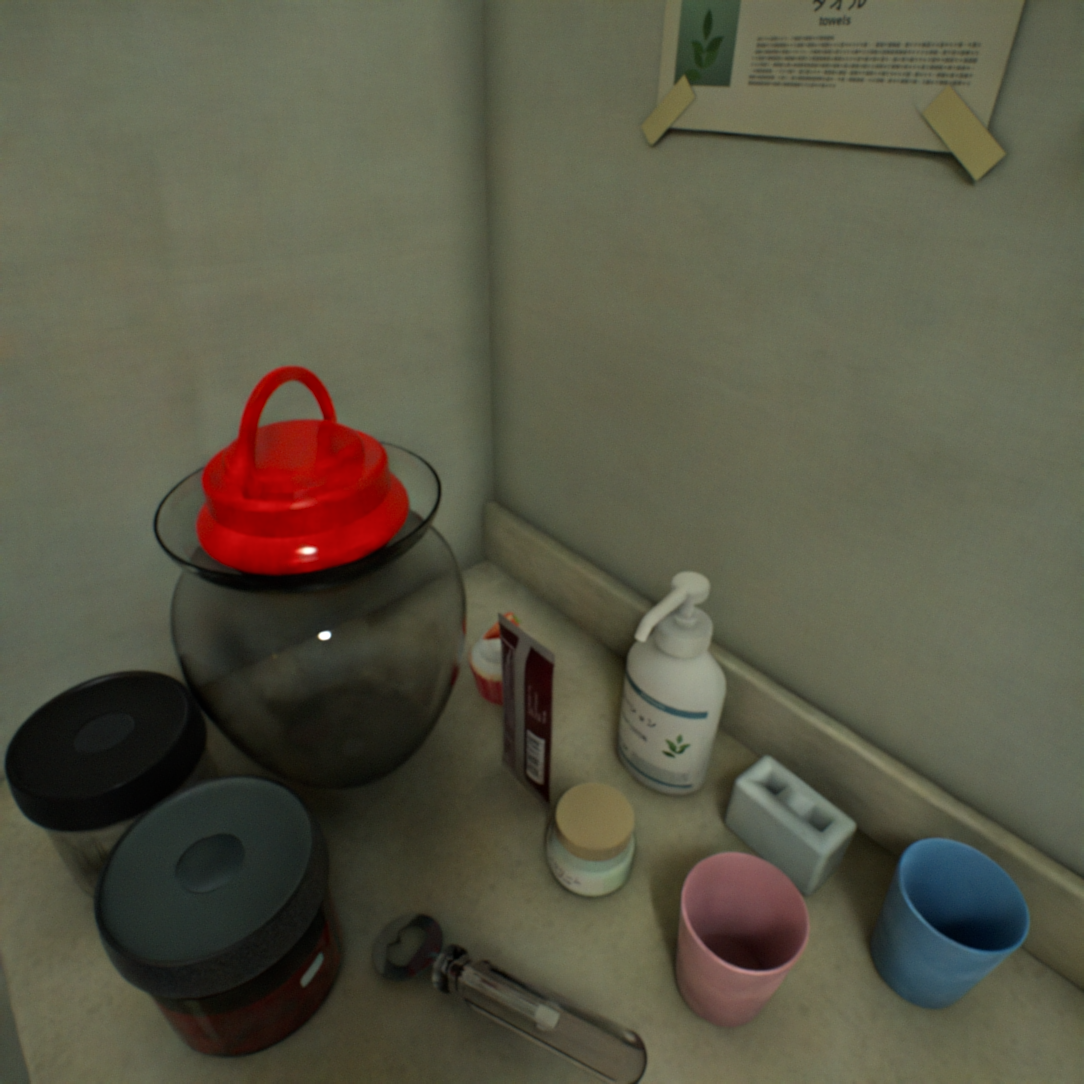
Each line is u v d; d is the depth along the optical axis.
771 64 0.393
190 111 0.450
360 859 0.506
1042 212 0.327
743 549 0.544
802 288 0.431
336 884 0.489
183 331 0.506
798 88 0.387
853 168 0.383
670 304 0.512
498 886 0.491
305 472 0.421
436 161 0.577
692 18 0.417
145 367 0.499
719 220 0.457
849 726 0.526
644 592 0.653
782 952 0.415
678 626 0.492
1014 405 0.365
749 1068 0.401
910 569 0.444
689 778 0.542
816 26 0.368
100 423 0.495
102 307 0.466
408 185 0.570
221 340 0.526
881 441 0.428
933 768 0.482
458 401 0.703
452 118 0.570
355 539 0.435
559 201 0.558
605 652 0.697
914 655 0.463
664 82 0.447
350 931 0.462
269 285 0.532
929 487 0.416
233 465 0.425
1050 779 0.421
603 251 0.542
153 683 0.484
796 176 0.409
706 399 0.519
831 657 0.516
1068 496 0.361
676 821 0.538
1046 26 0.301
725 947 0.455
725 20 0.403
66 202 0.428
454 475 0.742
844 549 0.475
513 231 0.611
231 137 0.472
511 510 0.776
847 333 0.420
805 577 0.508
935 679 0.457
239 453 0.398
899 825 0.500
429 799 0.550
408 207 0.579
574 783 0.566
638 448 0.592
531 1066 0.400
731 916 0.451
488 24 0.546
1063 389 0.346
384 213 0.567
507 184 0.596
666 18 0.430
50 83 0.399
